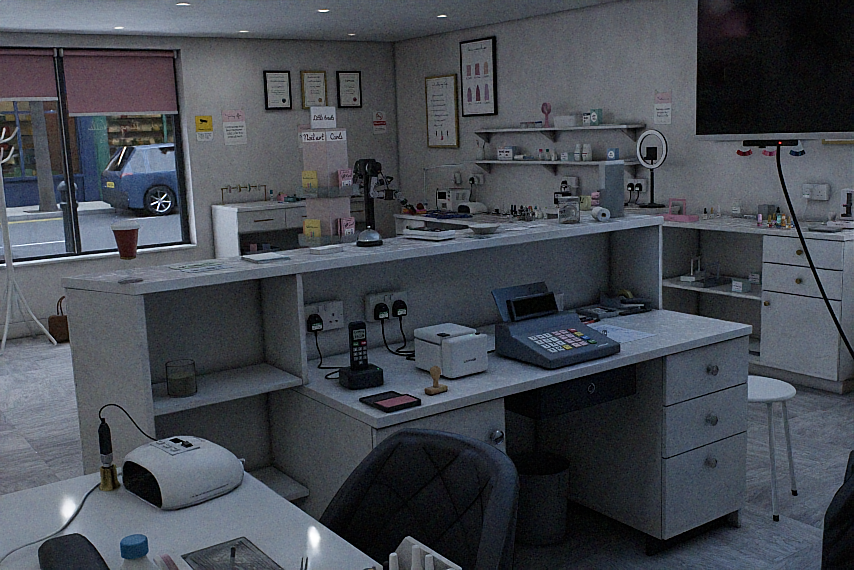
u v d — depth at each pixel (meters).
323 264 2.649
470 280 3.298
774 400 3.354
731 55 1.598
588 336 2.895
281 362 2.766
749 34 1.564
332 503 1.986
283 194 8.019
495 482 1.690
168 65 7.604
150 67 7.522
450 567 1.280
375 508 1.959
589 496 3.361
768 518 3.413
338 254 2.748
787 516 3.424
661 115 6.178
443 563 1.293
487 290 3.349
